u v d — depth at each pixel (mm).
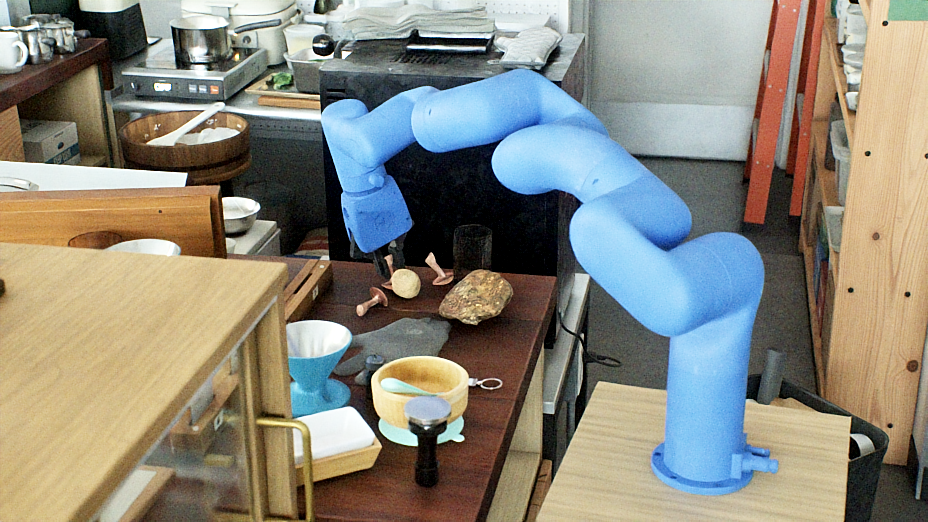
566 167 1596
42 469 1005
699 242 1498
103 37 4163
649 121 6052
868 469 2753
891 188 3319
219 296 1300
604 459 1652
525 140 1619
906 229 3353
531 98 1744
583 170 1584
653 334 4373
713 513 1541
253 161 4605
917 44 3173
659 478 1608
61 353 1187
